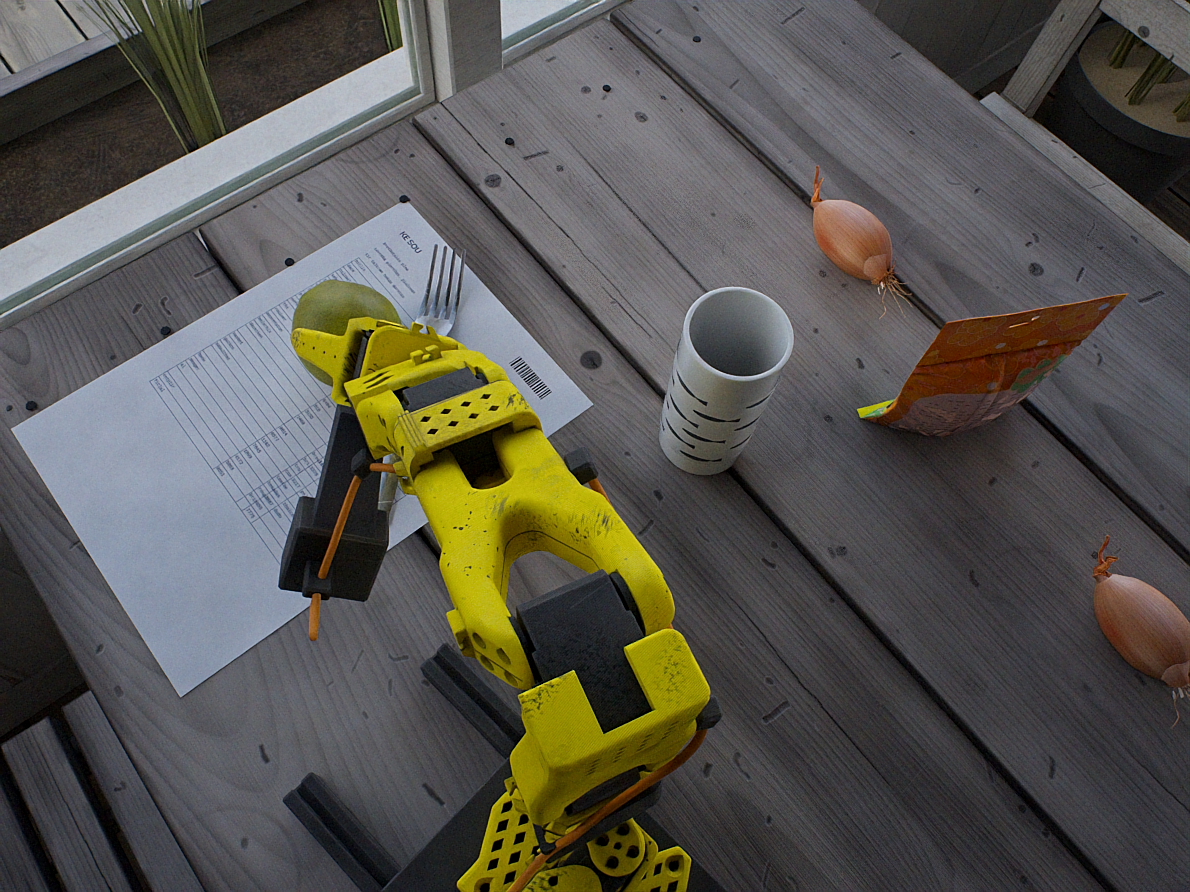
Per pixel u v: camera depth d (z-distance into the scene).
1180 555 0.598
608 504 0.320
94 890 0.747
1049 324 0.522
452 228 0.673
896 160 0.720
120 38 1.018
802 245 0.682
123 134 1.166
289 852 0.494
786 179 0.709
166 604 0.547
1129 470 0.615
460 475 0.347
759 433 0.615
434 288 0.650
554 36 0.990
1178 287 0.681
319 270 0.651
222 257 0.653
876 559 0.581
